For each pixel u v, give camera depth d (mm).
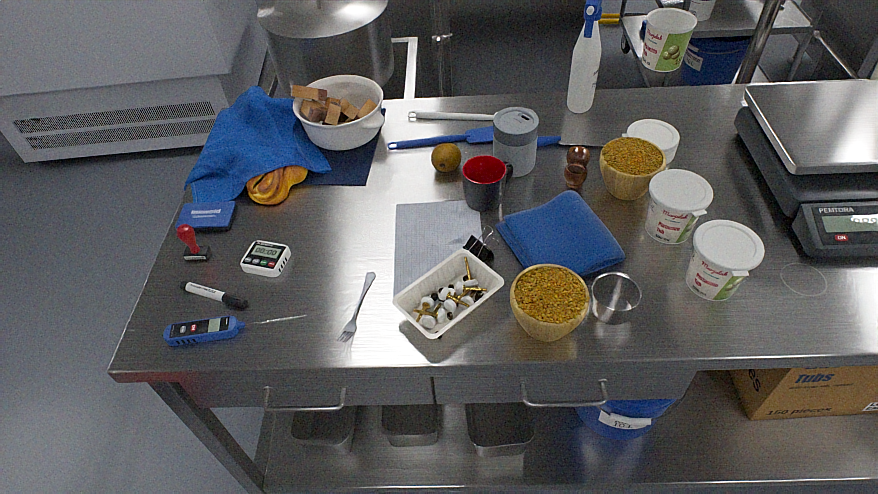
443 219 1125
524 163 1159
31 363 2003
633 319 945
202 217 1149
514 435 1499
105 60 2303
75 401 1892
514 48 2276
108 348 2026
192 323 970
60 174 2710
